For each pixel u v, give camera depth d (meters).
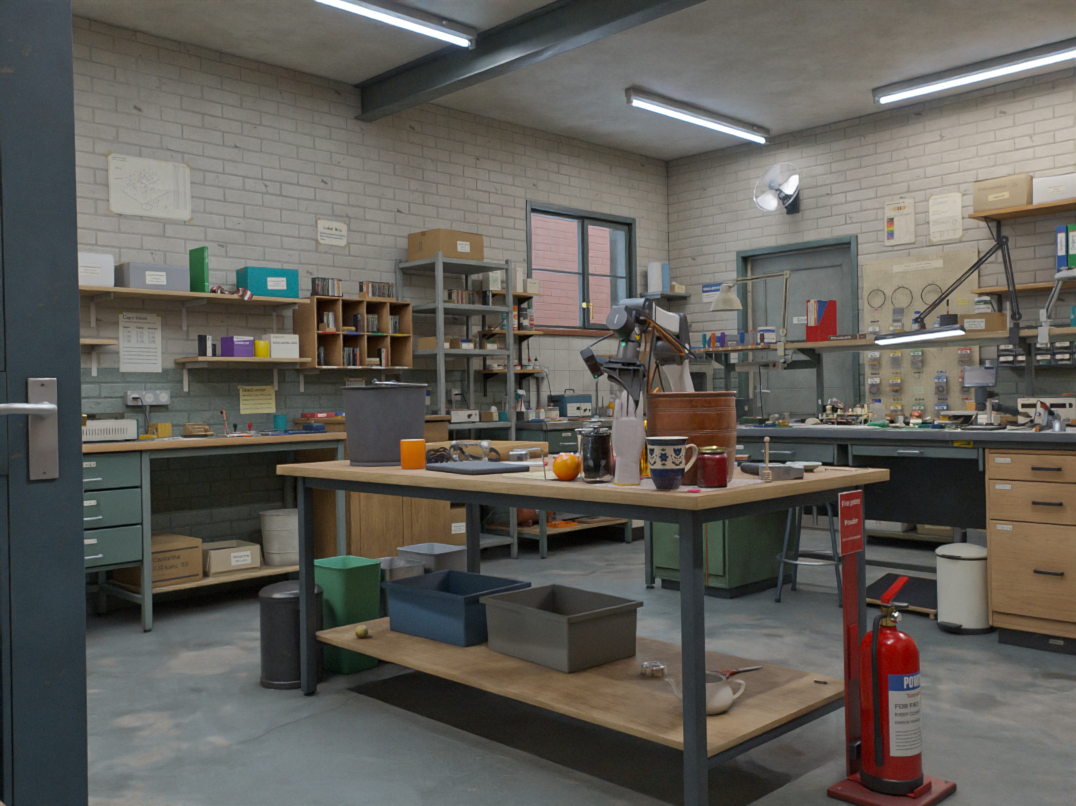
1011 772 2.662
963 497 4.709
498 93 6.162
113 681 3.683
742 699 2.646
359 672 3.727
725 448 2.327
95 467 4.293
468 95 6.192
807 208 7.166
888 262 6.708
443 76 5.432
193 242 5.242
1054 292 4.228
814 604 4.757
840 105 6.577
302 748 2.933
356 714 3.235
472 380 6.508
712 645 4.023
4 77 1.555
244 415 5.436
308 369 5.622
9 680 1.553
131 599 4.552
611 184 7.588
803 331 7.314
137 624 4.613
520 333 6.662
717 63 5.683
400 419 3.294
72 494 1.615
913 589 4.645
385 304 5.838
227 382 5.371
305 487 3.434
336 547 5.334
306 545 3.434
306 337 5.541
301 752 2.900
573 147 7.291
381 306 5.867
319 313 5.744
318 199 5.773
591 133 7.148
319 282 5.556
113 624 4.625
